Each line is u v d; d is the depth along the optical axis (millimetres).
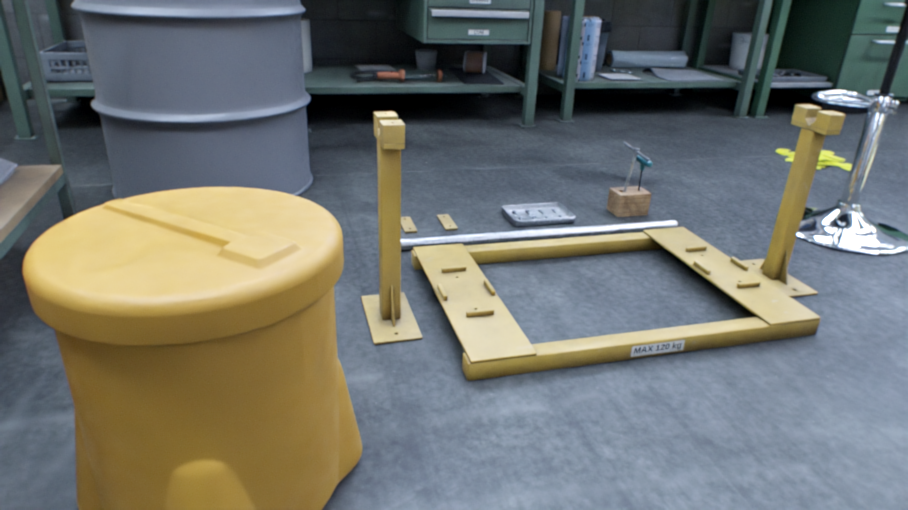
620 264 1687
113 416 703
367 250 1699
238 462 745
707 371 1252
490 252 1642
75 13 3032
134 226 782
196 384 684
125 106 1749
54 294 638
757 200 2215
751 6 3979
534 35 2881
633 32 3839
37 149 2393
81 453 814
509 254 1660
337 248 775
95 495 823
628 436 1068
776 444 1066
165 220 783
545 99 3710
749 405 1159
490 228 1876
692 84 3390
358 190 2130
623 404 1146
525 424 1085
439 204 2042
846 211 1927
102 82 1765
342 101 3414
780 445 1064
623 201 1989
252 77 1784
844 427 1114
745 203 2180
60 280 650
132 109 1743
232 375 696
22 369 1163
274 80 1845
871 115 1824
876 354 1336
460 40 2807
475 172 2368
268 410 742
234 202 872
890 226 1983
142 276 665
